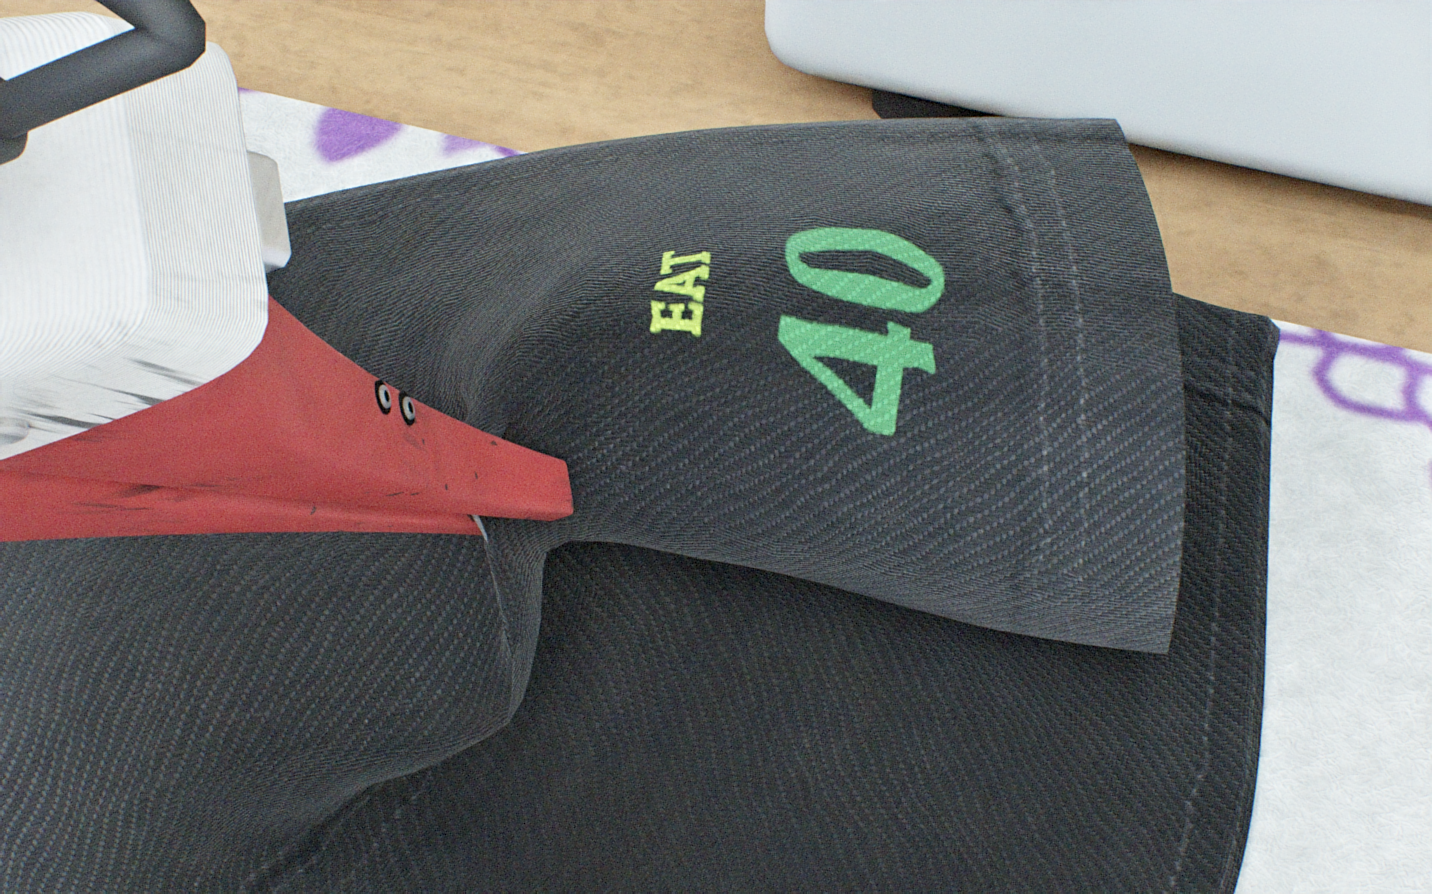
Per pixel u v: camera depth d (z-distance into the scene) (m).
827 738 0.460
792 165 0.475
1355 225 0.557
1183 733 0.476
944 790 0.460
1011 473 0.451
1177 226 0.556
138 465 0.364
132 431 0.349
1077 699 0.475
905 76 0.558
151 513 0.389
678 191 0.468
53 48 0.306
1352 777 0.476
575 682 0.465
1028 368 0.454
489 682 0.443
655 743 0.461
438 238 0.472
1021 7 0.543
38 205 0.303
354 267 0.474
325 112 0.568
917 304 0.454
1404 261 0.551
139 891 0.447
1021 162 0.480
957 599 0.460
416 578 0.445
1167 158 0.567
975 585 0.457
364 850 0.461
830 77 0.565
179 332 0.306
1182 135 0.550
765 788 0.458
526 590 0.435
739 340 0.445
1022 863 0.456
